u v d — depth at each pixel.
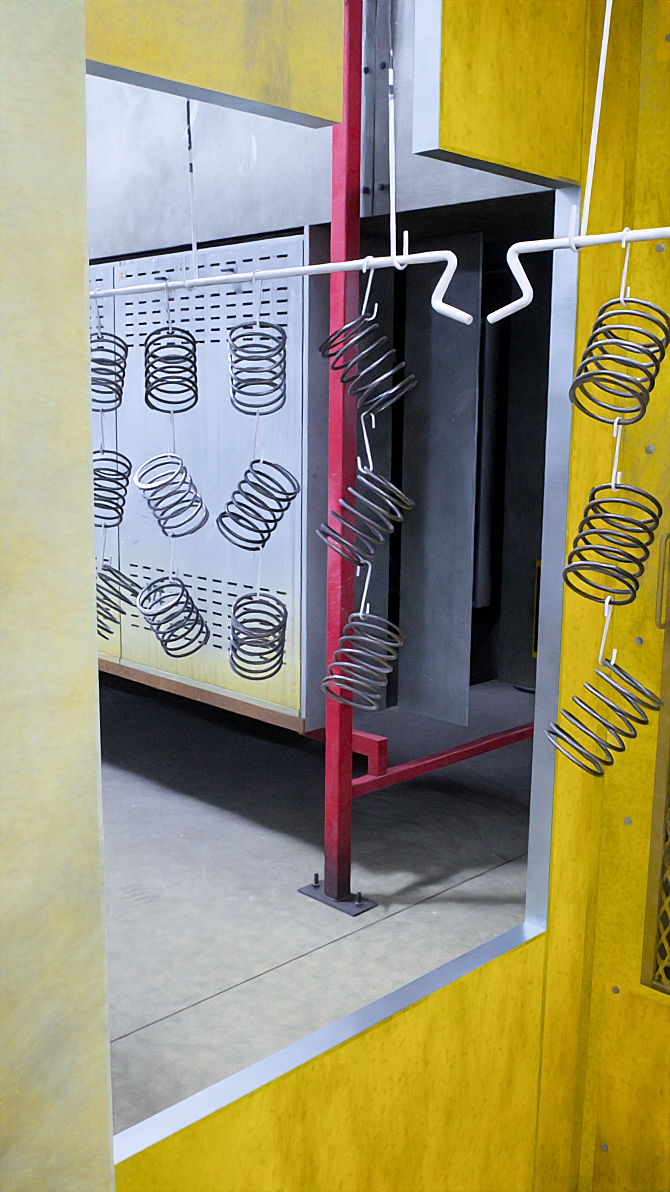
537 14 1.485
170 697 5.409
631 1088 1.898
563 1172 1.955
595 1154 1.968
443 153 1.411
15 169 0.996
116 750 4.574
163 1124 1.300
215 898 3.214
